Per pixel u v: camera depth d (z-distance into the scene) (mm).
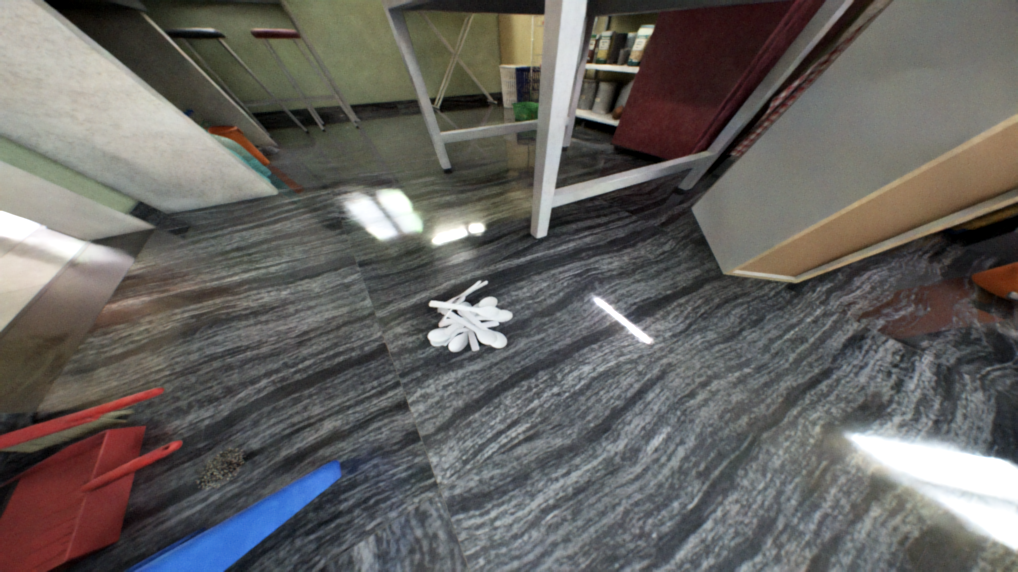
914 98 395
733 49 891
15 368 526
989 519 352
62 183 746
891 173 400
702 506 364
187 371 519
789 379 499
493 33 2440
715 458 405
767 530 345
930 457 405
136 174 871
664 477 388
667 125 1214
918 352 541
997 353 538
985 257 775
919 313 618
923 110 381
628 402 469
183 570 218
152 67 1185
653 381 498
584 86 1839
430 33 2228
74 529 321
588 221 945
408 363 529
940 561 324
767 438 425
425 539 341
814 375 505
